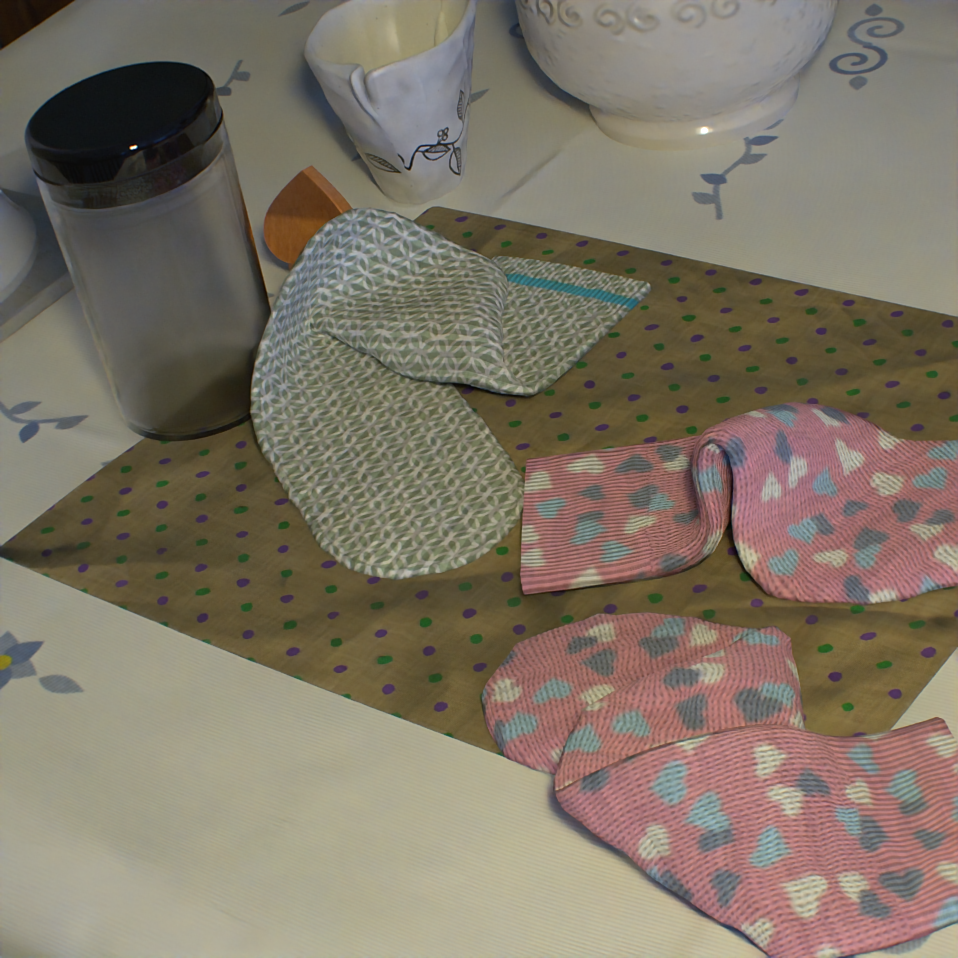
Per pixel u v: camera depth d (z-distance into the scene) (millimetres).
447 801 781
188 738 829
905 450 876
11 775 819
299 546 908
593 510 880
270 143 1192
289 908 743
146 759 823
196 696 847
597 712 752
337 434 958
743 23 1046
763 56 1060
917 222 1022
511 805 774
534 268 1036
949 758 742
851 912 691
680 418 932
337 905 743
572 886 739
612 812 720
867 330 959
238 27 1320
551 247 1056
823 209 1044
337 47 1100
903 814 725
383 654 847
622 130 1117
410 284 1017
